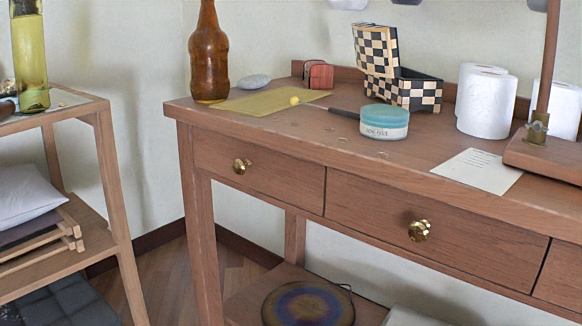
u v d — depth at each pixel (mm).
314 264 1424
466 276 533
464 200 484
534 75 782
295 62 1183
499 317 987
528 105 782
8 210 783
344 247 1307
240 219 1638
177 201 1761
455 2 855
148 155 1582
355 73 1060
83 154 1353
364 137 649
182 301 1396
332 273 1377
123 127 1460
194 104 854
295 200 721
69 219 897
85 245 919
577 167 459
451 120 765
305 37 1174
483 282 516
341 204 653
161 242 1724
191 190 935
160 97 1557
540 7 656
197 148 878
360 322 1100
